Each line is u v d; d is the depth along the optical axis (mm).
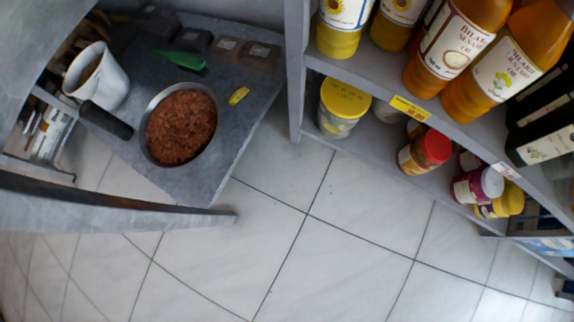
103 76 502
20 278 622
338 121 514
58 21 83
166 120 560
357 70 314
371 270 650
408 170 546
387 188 723
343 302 625
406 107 314
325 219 707
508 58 147
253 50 600
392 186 724
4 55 55
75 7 89
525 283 544
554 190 236
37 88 423
